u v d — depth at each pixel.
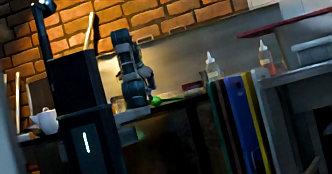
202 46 4.051
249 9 3.978
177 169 3.324
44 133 3.812
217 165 3.251
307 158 3.351
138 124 3.387
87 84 2.843
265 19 3.910
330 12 2.622
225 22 3.999
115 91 4.261
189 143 3.296
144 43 4.190
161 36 4.183
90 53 2.857
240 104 2.518
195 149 3.289
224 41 4.001
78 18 4.380
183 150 3.309
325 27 2.636
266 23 3.907
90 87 2.839
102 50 4.320
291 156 2.269
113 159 2.807
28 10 4.504
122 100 3.572
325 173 3.042
